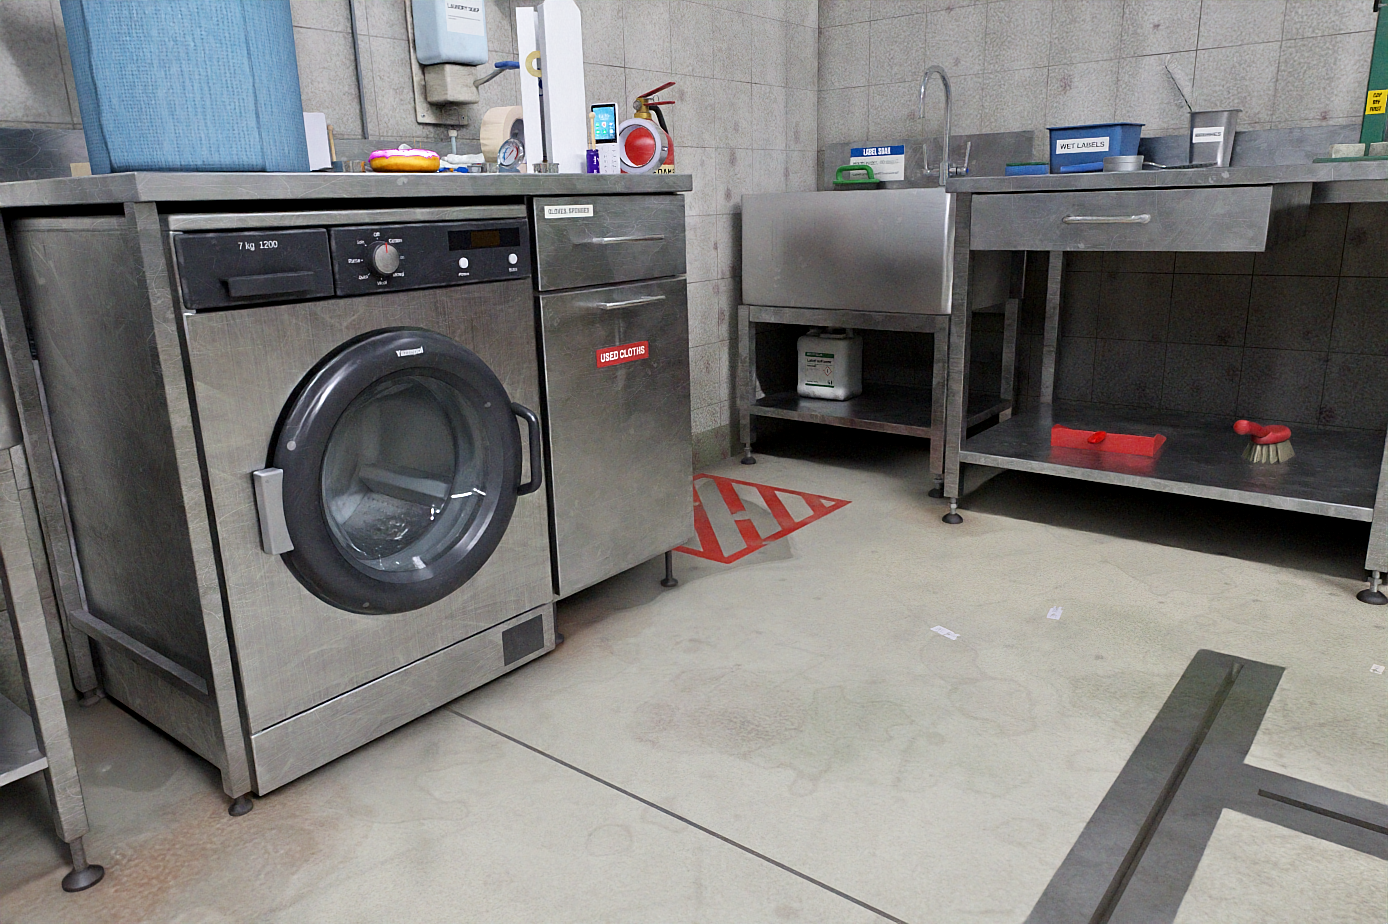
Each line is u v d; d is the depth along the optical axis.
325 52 1.991
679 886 1.251
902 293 2.748
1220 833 1.325
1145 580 2.176
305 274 1.349
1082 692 1.702
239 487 1.349
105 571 1.639
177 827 1.404
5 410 1.130
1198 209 2.057
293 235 1.355
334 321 1.425
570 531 1.873
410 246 1.503
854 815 1.383
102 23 1.211
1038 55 2.933
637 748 1.567
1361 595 2.041
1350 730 1.564
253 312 1.330
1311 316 2.646
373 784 1.492
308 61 1.966
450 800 1.446
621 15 2.624
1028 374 3.162
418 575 1.568
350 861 1.319
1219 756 1.502
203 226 1.261
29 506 1.691
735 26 3.007
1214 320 2.793
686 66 2.856
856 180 3.258
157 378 1.266
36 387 1.621
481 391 1.603
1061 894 1.219
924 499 2.793
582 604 2.134
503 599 1.763
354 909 1.229
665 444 2.062
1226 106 2.663
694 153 2.939
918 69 3.170
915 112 3.207
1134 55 2.774
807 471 3.110
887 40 3.214
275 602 1.415
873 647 1.892
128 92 1.229
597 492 1.917
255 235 1.313
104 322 1.419
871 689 1.732
